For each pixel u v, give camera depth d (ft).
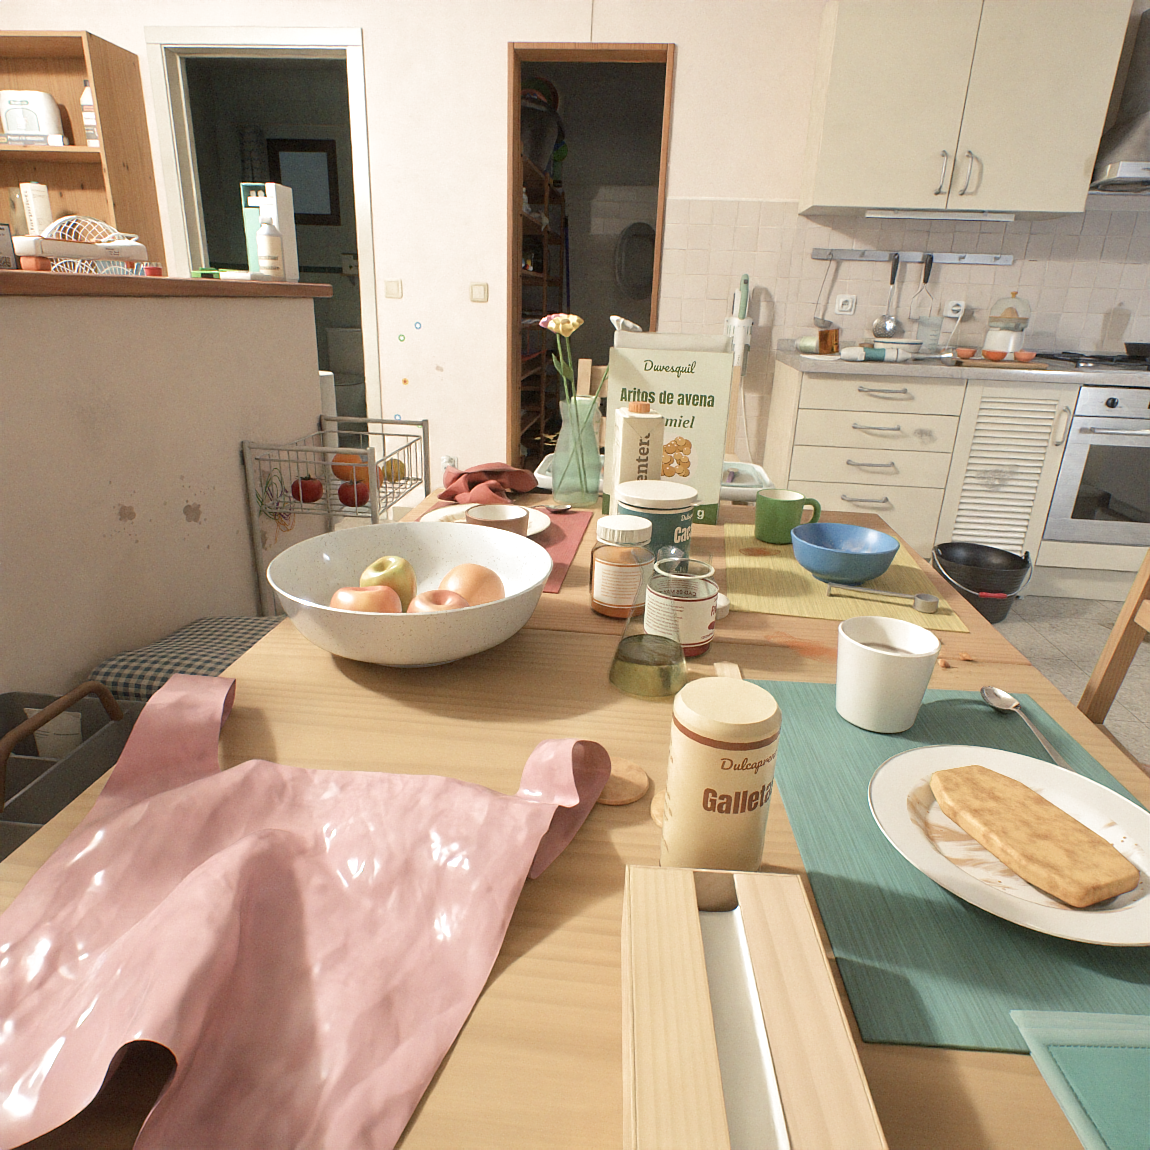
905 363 9.365
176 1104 1.049
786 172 10.390
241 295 4.822
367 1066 1.142
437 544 2.954
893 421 9.502
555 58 10.547
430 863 1.501
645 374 3.902
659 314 11.150
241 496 5.212
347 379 18.934
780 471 10.172
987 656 2.642
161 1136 1.009
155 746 1.782
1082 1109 1.132
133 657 3.843
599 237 17.035
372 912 1.450
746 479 5.048
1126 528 9.650
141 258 4.395
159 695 1.886
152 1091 1.124
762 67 10.011
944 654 2.641
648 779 1.897
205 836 1.614
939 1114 1.132
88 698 3.060
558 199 16.598
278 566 2.492
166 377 4.321
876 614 2.947
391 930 1.413
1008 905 1.447
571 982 1.328
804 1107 0.969
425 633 2.165
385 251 11.233
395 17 10.219
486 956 1.353
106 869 1.489
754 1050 1.109
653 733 2.099
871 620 2.244
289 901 1.446
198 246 11.719
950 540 9.930
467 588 2.541
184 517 4.579
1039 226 10.290
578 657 2.525
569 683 2.353
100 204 11.381
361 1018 1.213
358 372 20.155
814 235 10.597
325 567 2.741
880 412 9.511
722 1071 1.080
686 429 3.943
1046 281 10.504
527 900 1.504
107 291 3.629
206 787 1.697
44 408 3.464
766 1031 1.070
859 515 4.371
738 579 3.266
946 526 9.874
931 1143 1.092
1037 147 9.074
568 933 1.430
